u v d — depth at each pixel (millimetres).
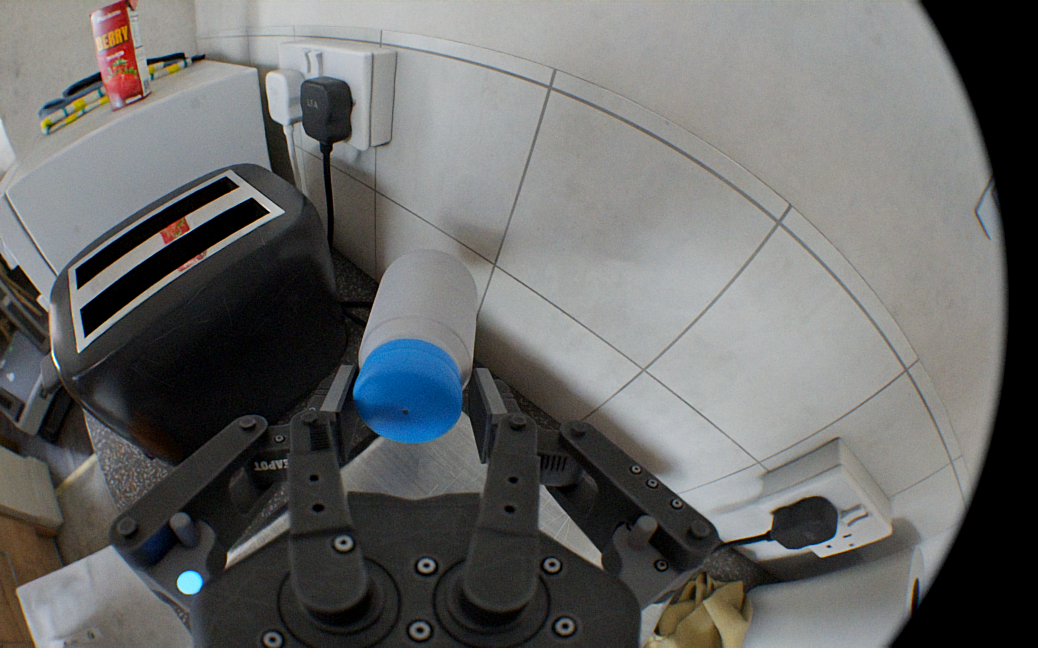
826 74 56
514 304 286
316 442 80
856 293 84
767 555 190
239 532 66
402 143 265
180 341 159
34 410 639
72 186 171
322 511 53
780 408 146
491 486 63
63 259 192
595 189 181
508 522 54
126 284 160
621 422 270
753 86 90
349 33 223
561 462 88
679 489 255
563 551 51
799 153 89
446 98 211
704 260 154
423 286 148
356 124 238
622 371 241
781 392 143
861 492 76
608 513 68
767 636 104
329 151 260
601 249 201
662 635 160
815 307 109
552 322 267
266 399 260
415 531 57
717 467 209
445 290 151
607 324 229
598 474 73
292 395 292
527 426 93
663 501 58
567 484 89
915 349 54
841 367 102
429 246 320
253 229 196
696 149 126
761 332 142
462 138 224
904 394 60
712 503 229
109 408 130
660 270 178
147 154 227
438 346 117
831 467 102
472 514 62
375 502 65
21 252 143
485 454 106
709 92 109
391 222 339
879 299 73
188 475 58
